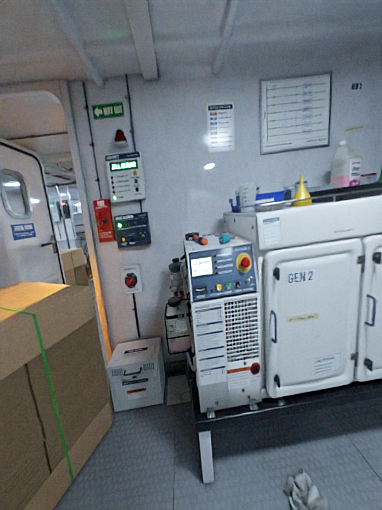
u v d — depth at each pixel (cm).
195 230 148.8
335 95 139.8
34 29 91.4
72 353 105.6
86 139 133.4
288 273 79.8
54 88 124.2
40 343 90.2
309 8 99.8
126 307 155.1
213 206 146.8
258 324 85.4
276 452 105.2
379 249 81.6
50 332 94.4
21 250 193.6
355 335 87.0
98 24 93.2
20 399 83.2
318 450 103.6
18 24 88.3
